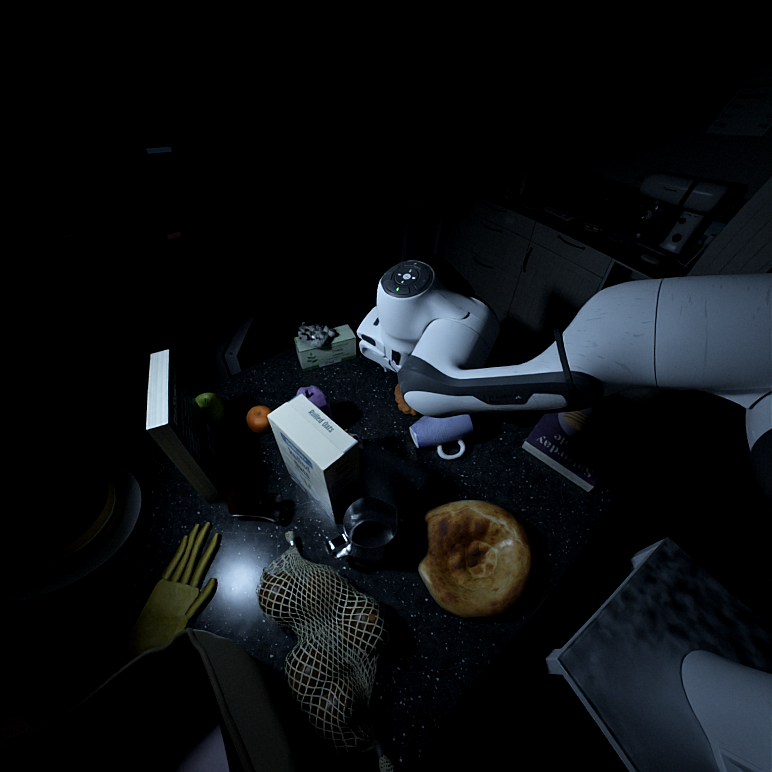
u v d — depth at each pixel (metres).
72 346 1.632
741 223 1.207
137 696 0.330
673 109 1.587
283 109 2.086
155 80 1.648
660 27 1.534
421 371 0.424
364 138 2.333
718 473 1.782
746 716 0.440
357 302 2.676
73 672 0.455
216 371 1.046
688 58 1.504
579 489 0.704
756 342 0.227
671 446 1.899
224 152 2.018
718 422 2.053
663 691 0.495
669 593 0.587
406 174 1.897
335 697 0.396
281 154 2.038
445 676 0.472
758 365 0.232
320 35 1.688
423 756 0.994
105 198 1.687
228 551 0.581
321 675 0.415
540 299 2.122
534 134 2.130
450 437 0.721
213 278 1.291
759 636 0.556
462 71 1.942
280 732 0.364
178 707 0.413
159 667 0.330
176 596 0.518
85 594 0.513
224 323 1.101
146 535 0.583
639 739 0.460
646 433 1.960
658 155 1.694
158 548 0.569
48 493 0.547
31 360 1.555
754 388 0.255
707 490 1.703
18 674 0.456
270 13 1.526
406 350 0.540
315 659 0.423
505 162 2.386
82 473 0.578
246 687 0.349
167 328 1.074
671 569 0.616
